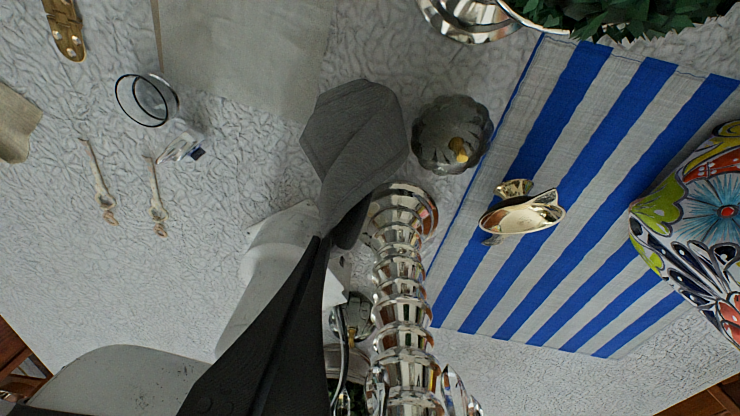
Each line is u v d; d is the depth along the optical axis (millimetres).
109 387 187
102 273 499
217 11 268
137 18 277
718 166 269
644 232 339
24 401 193
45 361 699
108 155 365
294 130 331
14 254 481
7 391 1904
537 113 304
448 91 297
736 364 533
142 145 354
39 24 285
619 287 441
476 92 296
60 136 354
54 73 311
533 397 660
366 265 449
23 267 499
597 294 453
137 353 214
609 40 264
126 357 207
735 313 251
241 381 95
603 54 270
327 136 331
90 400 180
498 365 591
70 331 613
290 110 316
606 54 270
